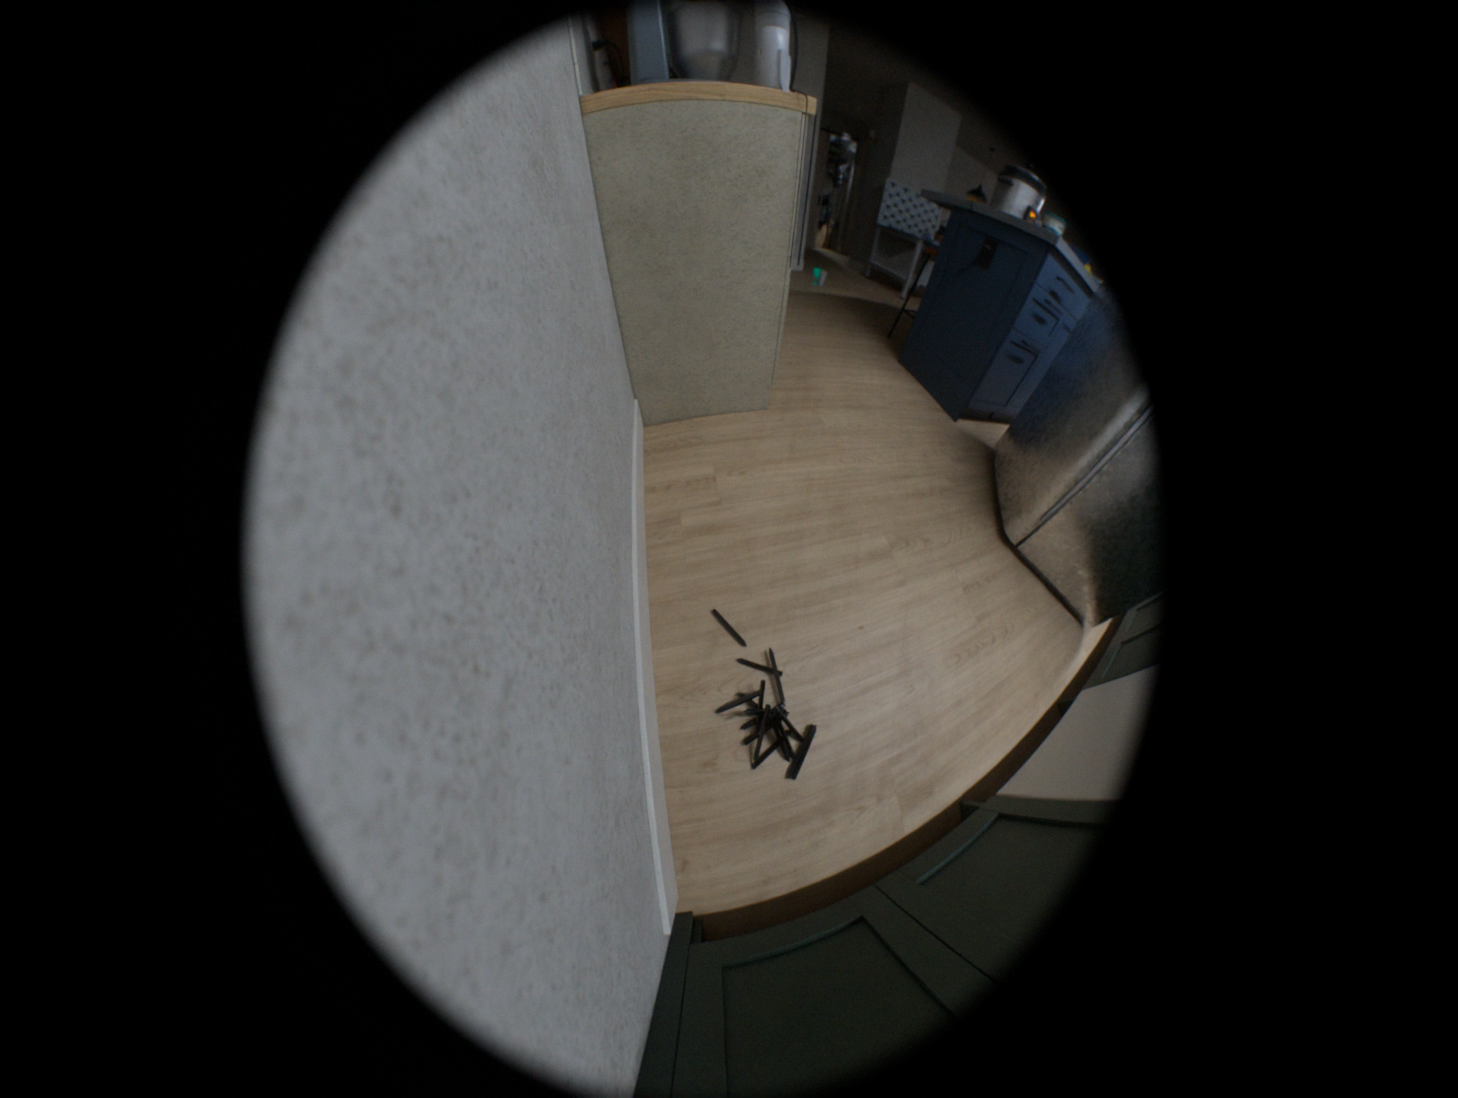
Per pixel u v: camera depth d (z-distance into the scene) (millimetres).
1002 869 171
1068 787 181
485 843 89
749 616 661
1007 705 477
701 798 477
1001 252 537
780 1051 99
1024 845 175
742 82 1118
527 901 98
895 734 502
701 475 889
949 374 1041
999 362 776
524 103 114
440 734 86
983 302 719
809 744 507
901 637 609
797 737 510
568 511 289
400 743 64
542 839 133
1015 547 706
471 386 131
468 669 115
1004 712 470
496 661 140
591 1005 95
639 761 403
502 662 146
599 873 186
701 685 589
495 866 88
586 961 117
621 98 272
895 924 200
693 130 351
